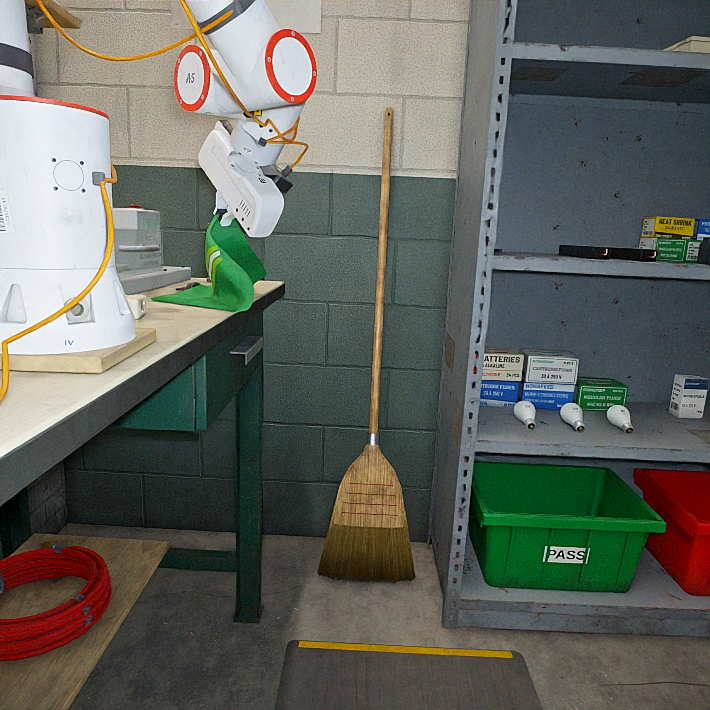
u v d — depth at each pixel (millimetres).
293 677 1282
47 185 464
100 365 475
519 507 1776
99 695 1215
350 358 1761
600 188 1624
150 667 1301
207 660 1332
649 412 1653
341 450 1830
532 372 1619
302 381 1781
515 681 1292
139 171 1651
